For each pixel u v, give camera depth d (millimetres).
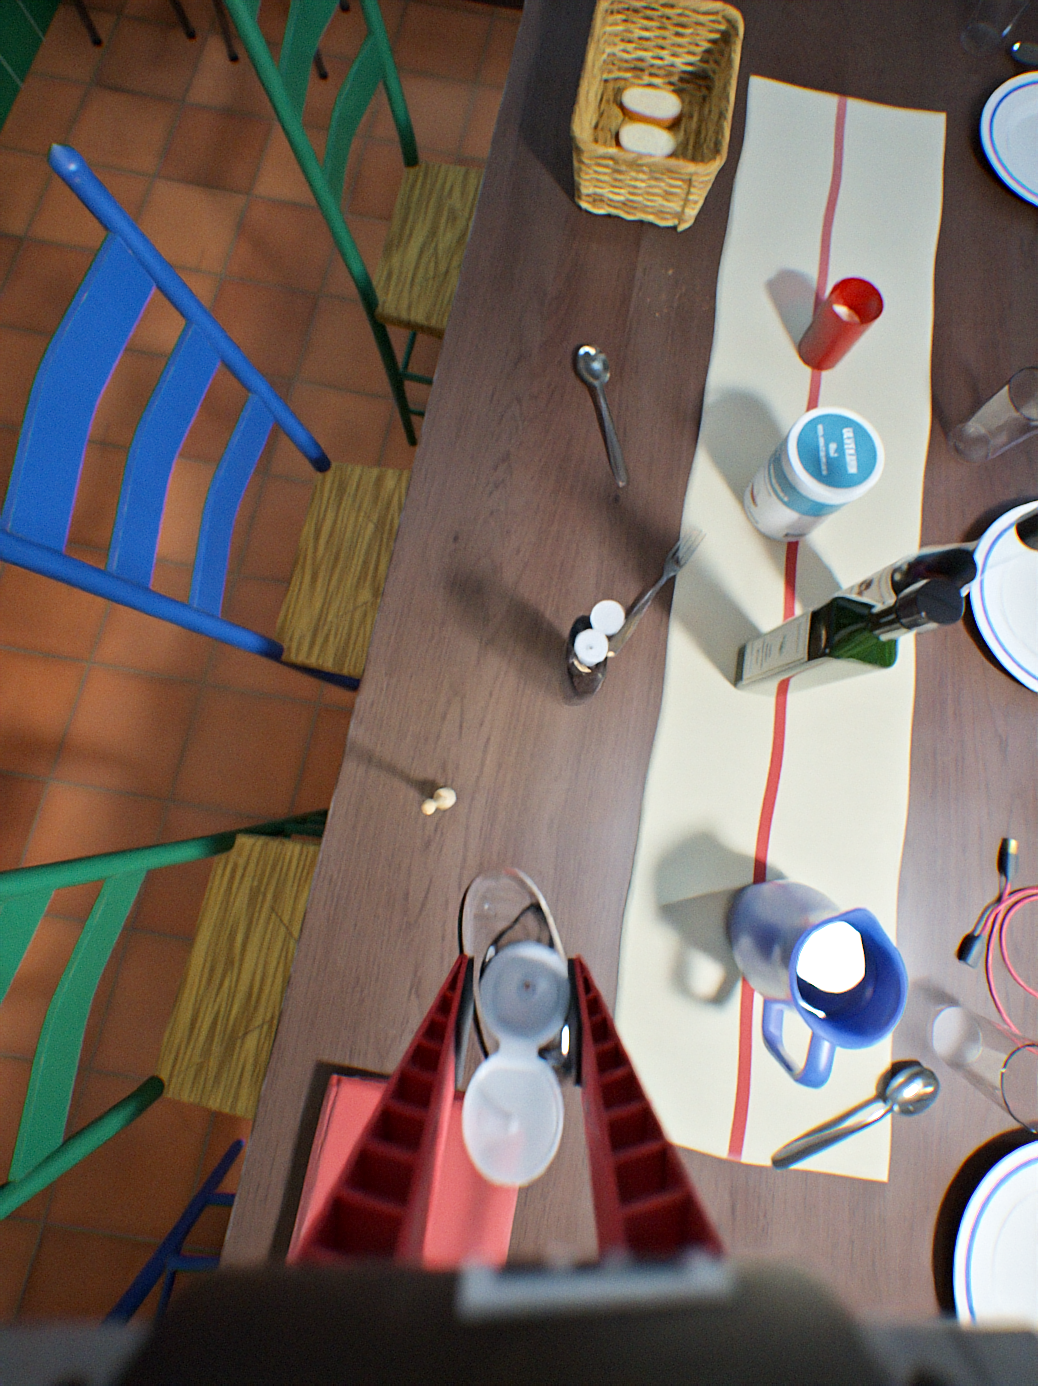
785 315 689
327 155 827
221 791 1266
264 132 1617
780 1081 526
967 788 588
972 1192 516
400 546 610
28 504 485
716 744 584
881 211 726
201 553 703
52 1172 597
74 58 1636
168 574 1356
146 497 615
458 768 567
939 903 564
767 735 588
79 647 1313
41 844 1228
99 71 1631
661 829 564
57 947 1191
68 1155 618
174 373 622
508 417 645
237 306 1504
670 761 578
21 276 1491
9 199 1535
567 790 568
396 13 1724
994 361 691
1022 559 636
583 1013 145
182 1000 783
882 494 648
